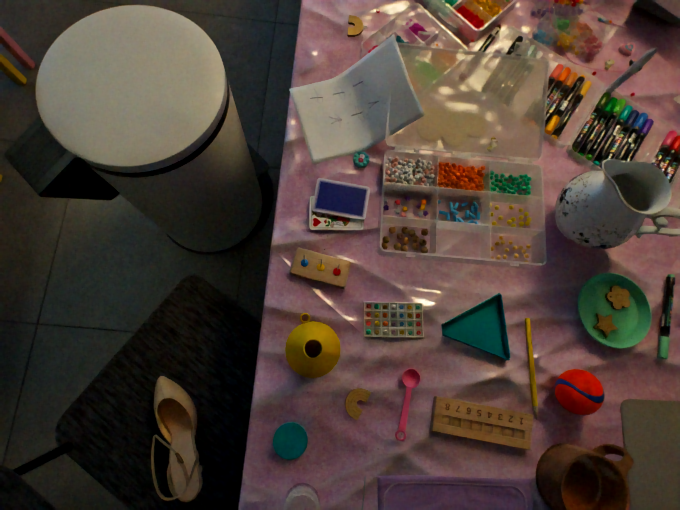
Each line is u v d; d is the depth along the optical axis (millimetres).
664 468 646
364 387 648
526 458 639
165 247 1433
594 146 755
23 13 1601
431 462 629
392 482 617
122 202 1459
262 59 1622
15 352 1327
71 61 801
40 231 1418
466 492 621
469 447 638
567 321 692
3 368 1314
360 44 787
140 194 909
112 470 859
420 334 670
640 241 733
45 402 1299
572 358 679
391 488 615
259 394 636
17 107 1513
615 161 596
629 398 670
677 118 795
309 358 614
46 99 785
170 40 825
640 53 824
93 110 780
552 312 694
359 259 693
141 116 784
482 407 641
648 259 726
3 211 1425
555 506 595
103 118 778
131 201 999
